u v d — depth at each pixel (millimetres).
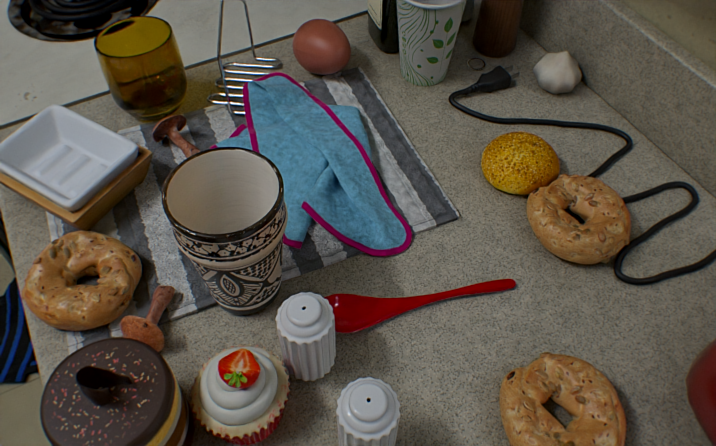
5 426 1385
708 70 581
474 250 574
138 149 591
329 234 578
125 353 425
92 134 595
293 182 602
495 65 740
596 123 680
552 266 564
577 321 530
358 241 571
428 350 512
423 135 666
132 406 403
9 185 561
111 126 668
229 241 425
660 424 476
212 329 521
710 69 582
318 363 468
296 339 438
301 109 665
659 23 622
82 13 769
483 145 658
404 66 707
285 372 464
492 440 468
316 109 663
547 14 731
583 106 697
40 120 599
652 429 474
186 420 446
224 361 424
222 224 521
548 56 700
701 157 612
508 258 569
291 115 651
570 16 699
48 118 605
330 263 561
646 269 564
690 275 560
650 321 531
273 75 710
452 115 686
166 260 558
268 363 447
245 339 516
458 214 595
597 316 533
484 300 541
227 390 428
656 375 501
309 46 680
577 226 552
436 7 622
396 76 726
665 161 647
